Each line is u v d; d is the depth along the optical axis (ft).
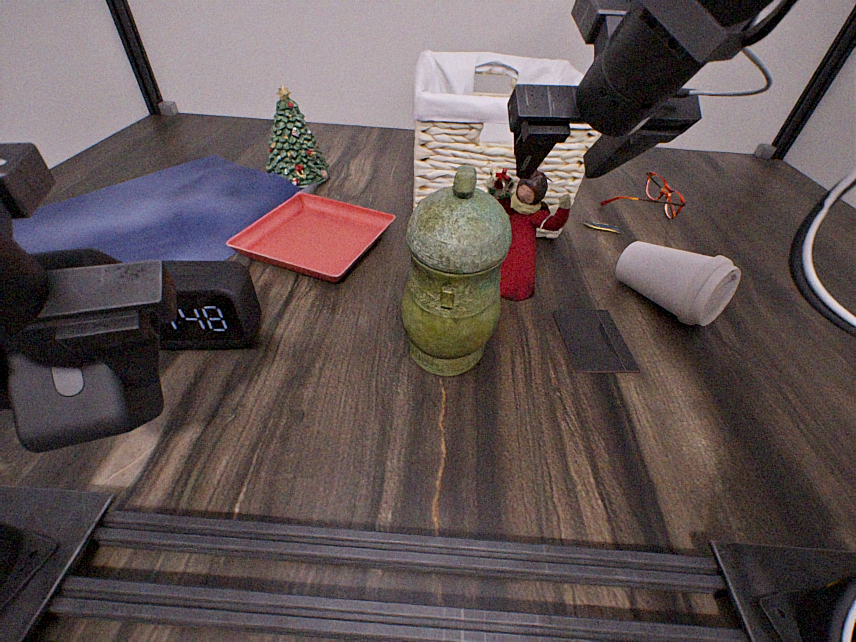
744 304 1.869
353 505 1.119
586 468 1.234
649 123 1.052
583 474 1.220
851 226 2.494
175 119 3.267
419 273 1.245
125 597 0.895
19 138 2.320
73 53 2.612
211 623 0.863
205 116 3.354
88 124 2.760
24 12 2.296
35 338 0.772
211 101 3.314
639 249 1.797
